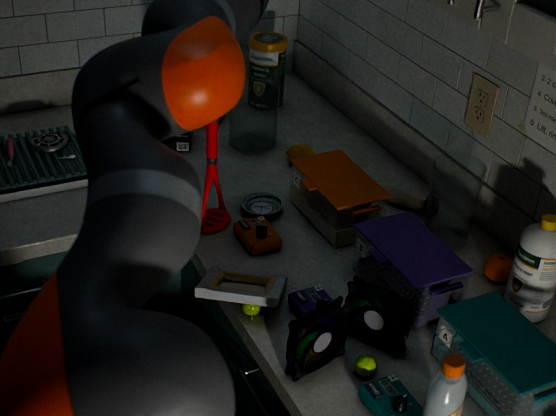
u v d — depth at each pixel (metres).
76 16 2.077
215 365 0.813
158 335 0.791
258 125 2.143
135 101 0.995
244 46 2.352
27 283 1.728
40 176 1.855
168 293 1.922
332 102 2.276
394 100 2.007
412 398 1.293
